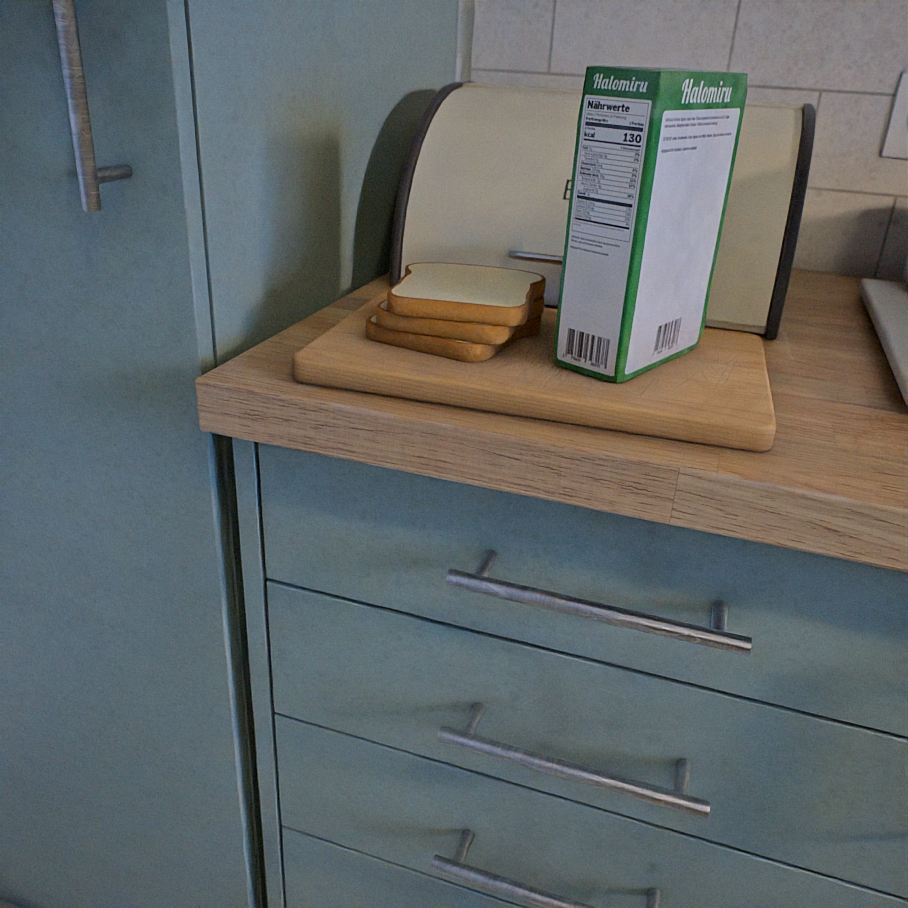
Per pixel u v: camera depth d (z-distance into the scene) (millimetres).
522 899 676
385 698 694
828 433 542
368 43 777
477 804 710
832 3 863
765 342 712
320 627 685
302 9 658
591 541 571
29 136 584
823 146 918
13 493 739
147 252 591
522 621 617
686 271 570
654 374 574
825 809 599
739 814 626
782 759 593
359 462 559
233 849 850
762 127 746
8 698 869
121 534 716
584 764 654
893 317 721
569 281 549
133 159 565
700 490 488
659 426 517
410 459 544
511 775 684
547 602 550
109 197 583
